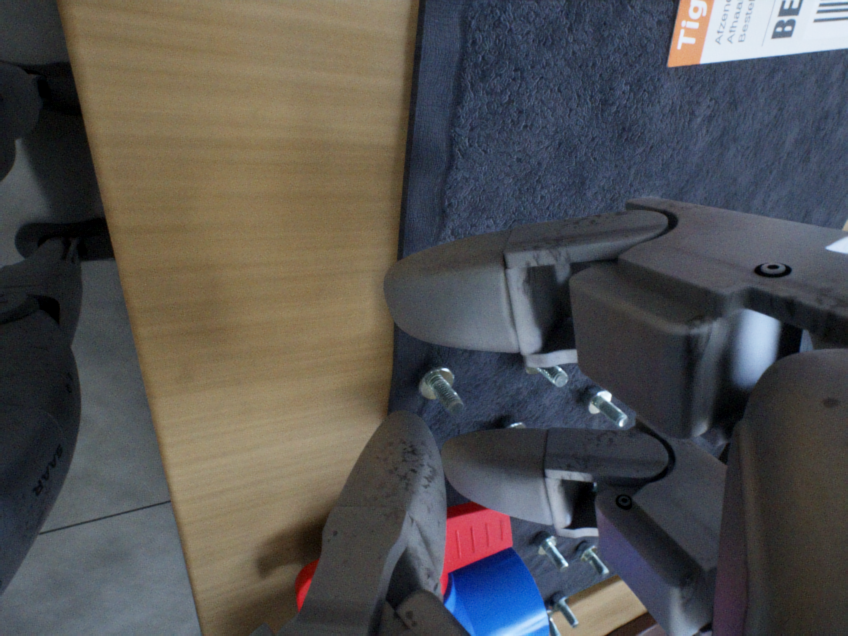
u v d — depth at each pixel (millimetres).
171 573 1203
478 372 161
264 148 103
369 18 100
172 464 131
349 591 64
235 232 109
